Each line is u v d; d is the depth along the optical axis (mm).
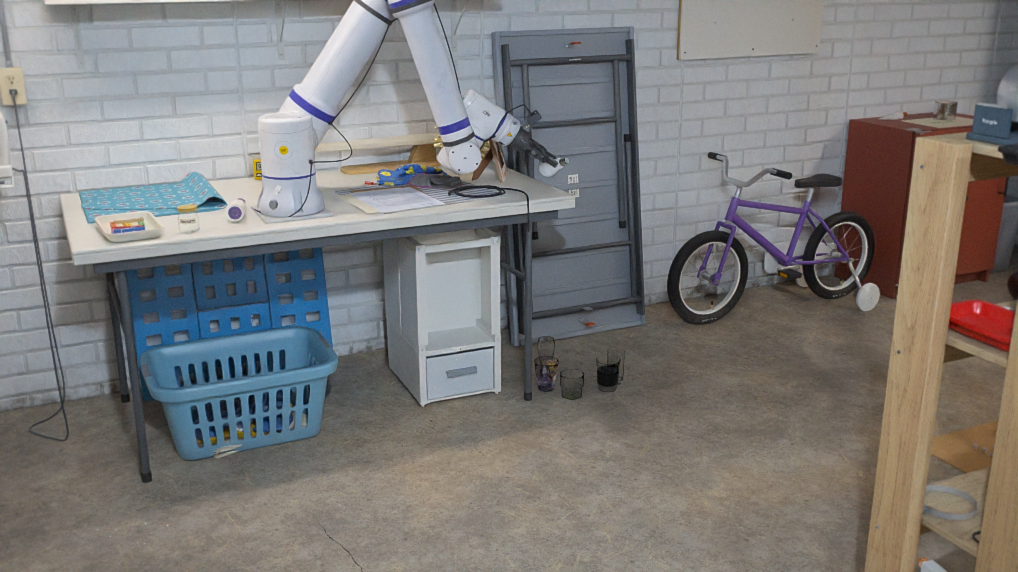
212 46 3454
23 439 3292
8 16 3171
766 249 4345
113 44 3319
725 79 4376
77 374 3561
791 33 4410
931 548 2665
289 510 2862
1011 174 1814
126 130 3408
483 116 3179
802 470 3072
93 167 3401
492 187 3391
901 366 1845
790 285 4802
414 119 3827
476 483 3004
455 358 3510
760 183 4608
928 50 4812
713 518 2812
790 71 4504
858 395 3596
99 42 3300
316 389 3218
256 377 3082
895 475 1895
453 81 3021
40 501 2915
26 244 3378
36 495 2947
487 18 3838
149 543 2703
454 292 3629
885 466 1916
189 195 3271
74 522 2805
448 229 3176
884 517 1936
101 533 2751
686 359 3924
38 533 2752
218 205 3158
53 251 3416
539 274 4054
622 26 4089
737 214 4601
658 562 2608
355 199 3236
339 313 3915
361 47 3078
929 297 1765
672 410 3483
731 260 4659
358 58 3093
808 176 4721
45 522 2806
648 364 3877
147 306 3545
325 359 3292
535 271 4044
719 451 3193
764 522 2791
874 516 1960
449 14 3773
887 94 4780
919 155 1743
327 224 2978
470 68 3864
